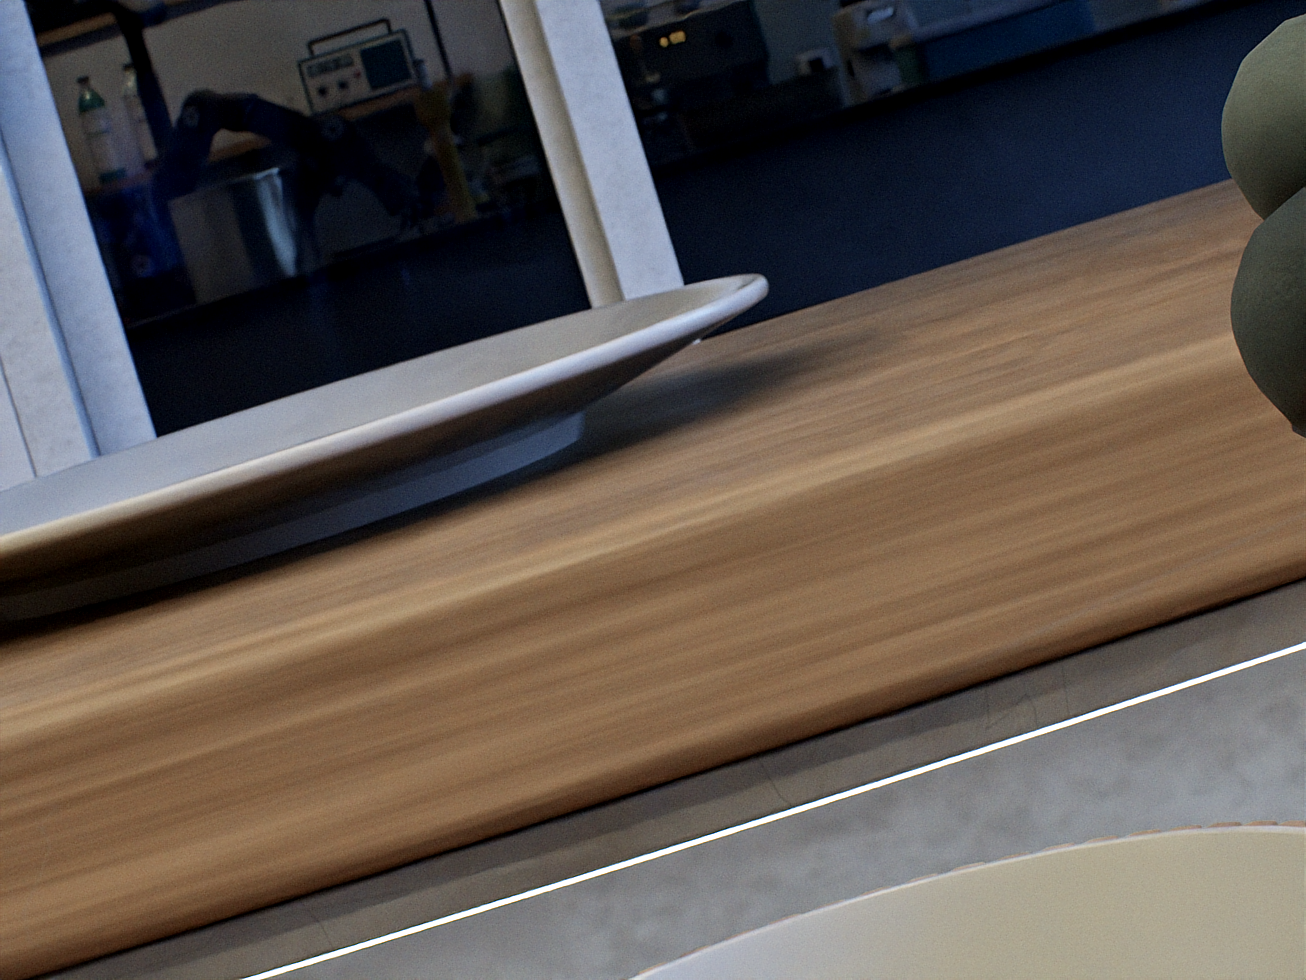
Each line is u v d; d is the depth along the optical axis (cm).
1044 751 47.4
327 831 39.6
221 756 39.5
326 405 61.2
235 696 39.4
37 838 39.3
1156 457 40.1
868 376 48.7
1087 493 40.1
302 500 48.0
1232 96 18.7
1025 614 40.1
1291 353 16.9
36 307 328.4
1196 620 40.8
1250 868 32.7
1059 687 40.7
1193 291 46.6
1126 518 40.1
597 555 39.7
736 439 45.3
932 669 40.1
